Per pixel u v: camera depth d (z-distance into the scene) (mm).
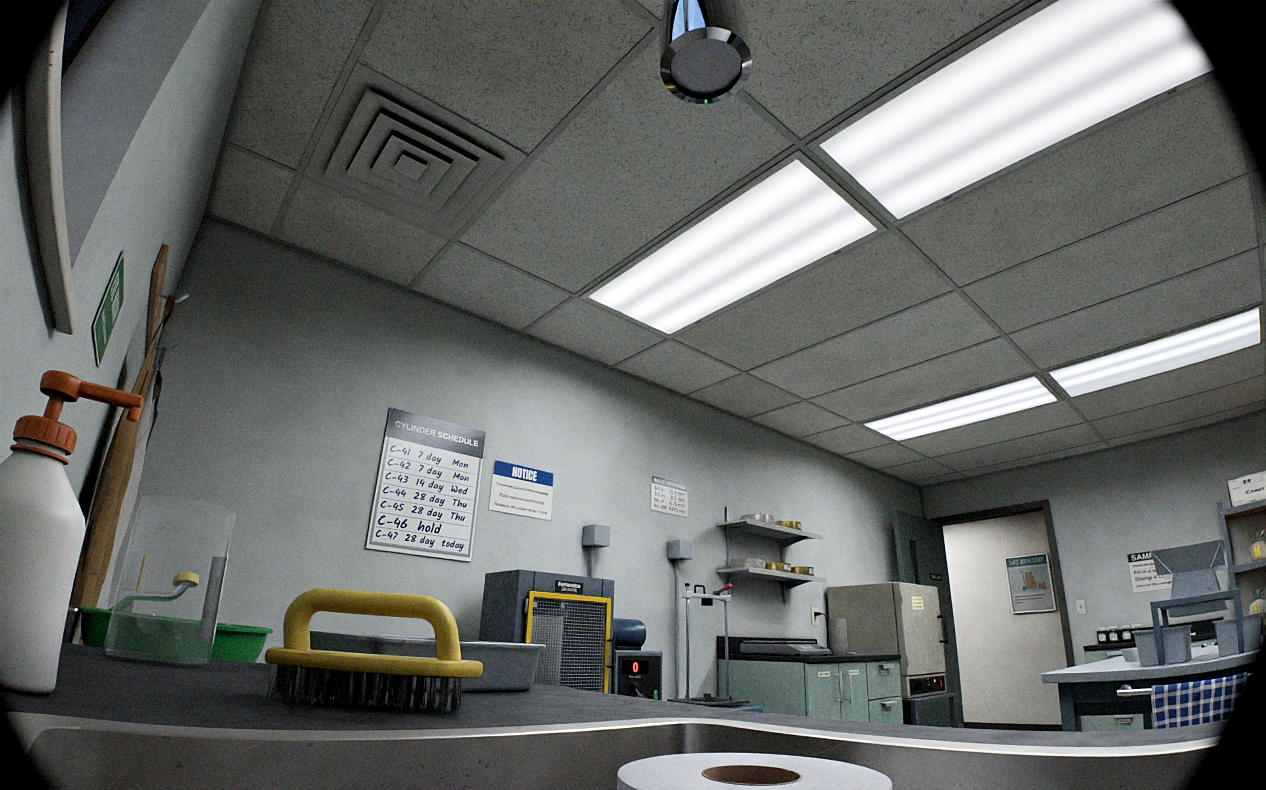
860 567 4640
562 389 3171
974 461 4922
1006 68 1513
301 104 1736
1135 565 4148
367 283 2612
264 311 2290
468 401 2786
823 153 1871
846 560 4532
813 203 2097
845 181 1991
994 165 1859
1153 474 4206
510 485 2806
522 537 2778
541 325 3005
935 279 2504
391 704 434
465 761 324
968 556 6641
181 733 246
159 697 345
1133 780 229
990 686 6059
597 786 373
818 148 1853
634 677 2462
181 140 1069
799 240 2296
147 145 790
